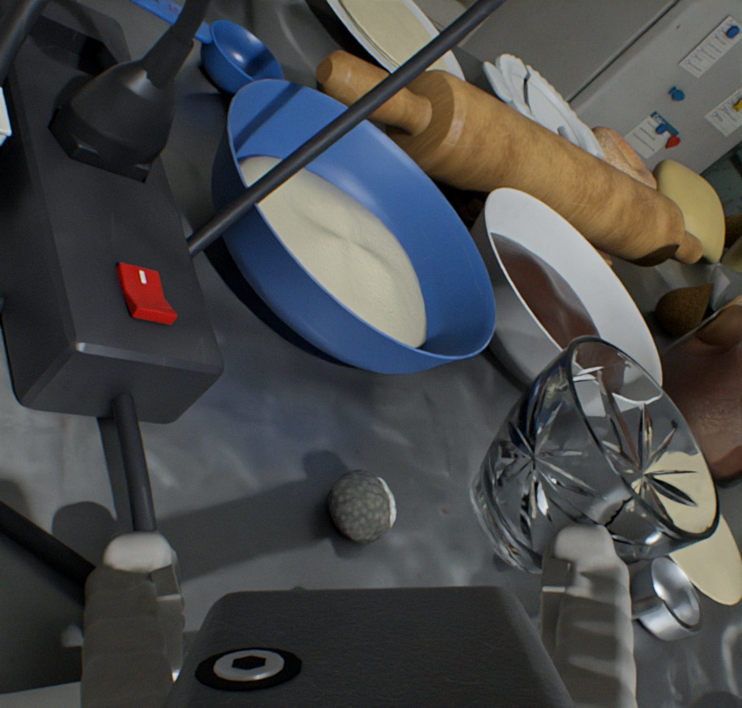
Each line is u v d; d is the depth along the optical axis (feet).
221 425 1.034
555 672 0.247
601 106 7.327
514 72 2.413
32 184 0.877
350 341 1.116
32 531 0.776
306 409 1.157
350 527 1.047
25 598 0.762
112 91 0.898
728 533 1.899
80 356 0.811
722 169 11.204
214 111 1.386
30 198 0.874
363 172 1.421
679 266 2.798
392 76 1.044
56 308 0.820
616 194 2.019
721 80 7.534
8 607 0.748
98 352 0.820
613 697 0.510
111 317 0.845
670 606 1.521
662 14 6.937
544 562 0.793
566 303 1.668
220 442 1.019
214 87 1.424
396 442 1.255
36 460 0.841
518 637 0.265
